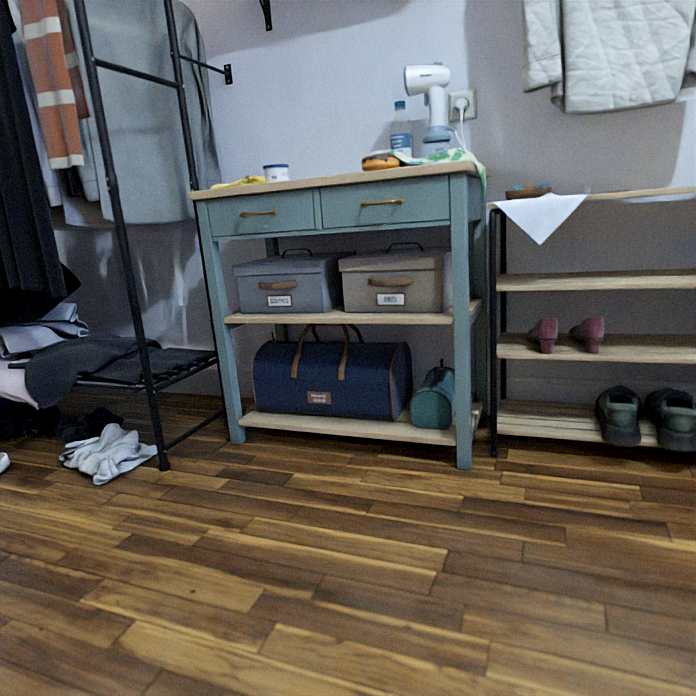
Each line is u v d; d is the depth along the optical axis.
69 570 1.106
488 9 1.448
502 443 1.530
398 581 0.993
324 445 1.613
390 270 1.389
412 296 1.383
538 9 1.212
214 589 1.012
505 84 1.481
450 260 1.402
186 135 1.587
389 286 1.368
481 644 0.835
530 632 0.851
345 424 1.547
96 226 1.693
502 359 1.654
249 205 1.427
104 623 0.947
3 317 1.793
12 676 0.847
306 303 1.513
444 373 1.588
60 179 1.600
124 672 0.837
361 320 1.393
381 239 1.740
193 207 1.773
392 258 1.374
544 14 1.208
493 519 1.164
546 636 0.841
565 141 1.463
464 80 1.518
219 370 1.779
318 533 1.165
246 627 0.910
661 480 1.266
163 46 1.644
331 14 1.610
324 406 1.590
